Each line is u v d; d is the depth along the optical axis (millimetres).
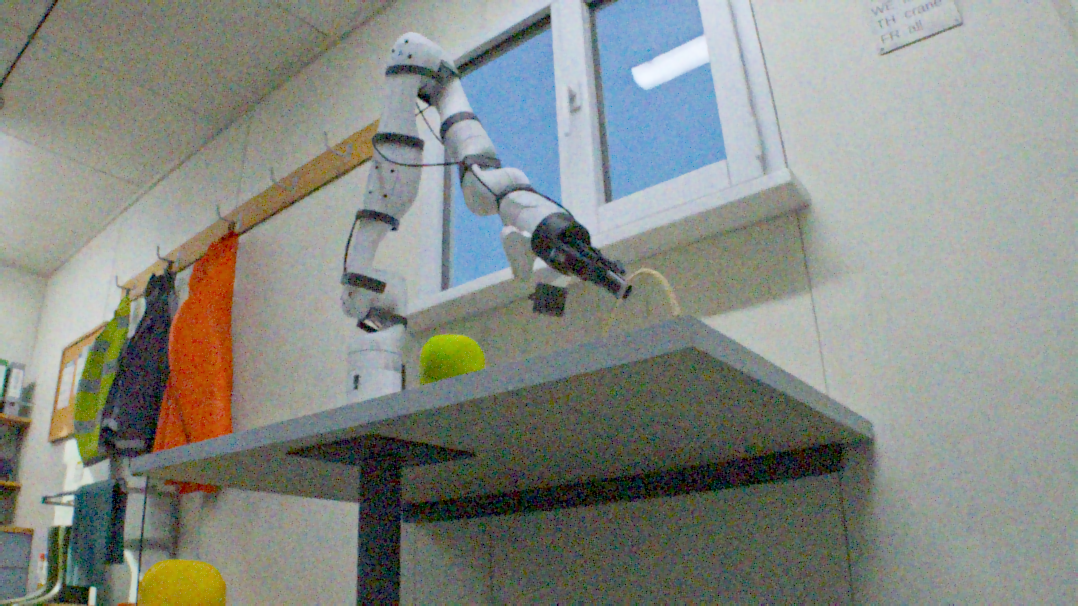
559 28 1694
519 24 1808
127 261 3184
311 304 2056
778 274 1191
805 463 1047
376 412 778
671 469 1184
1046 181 946
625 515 1251
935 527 930
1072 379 864
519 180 1136
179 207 2925
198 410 2069
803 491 1067
